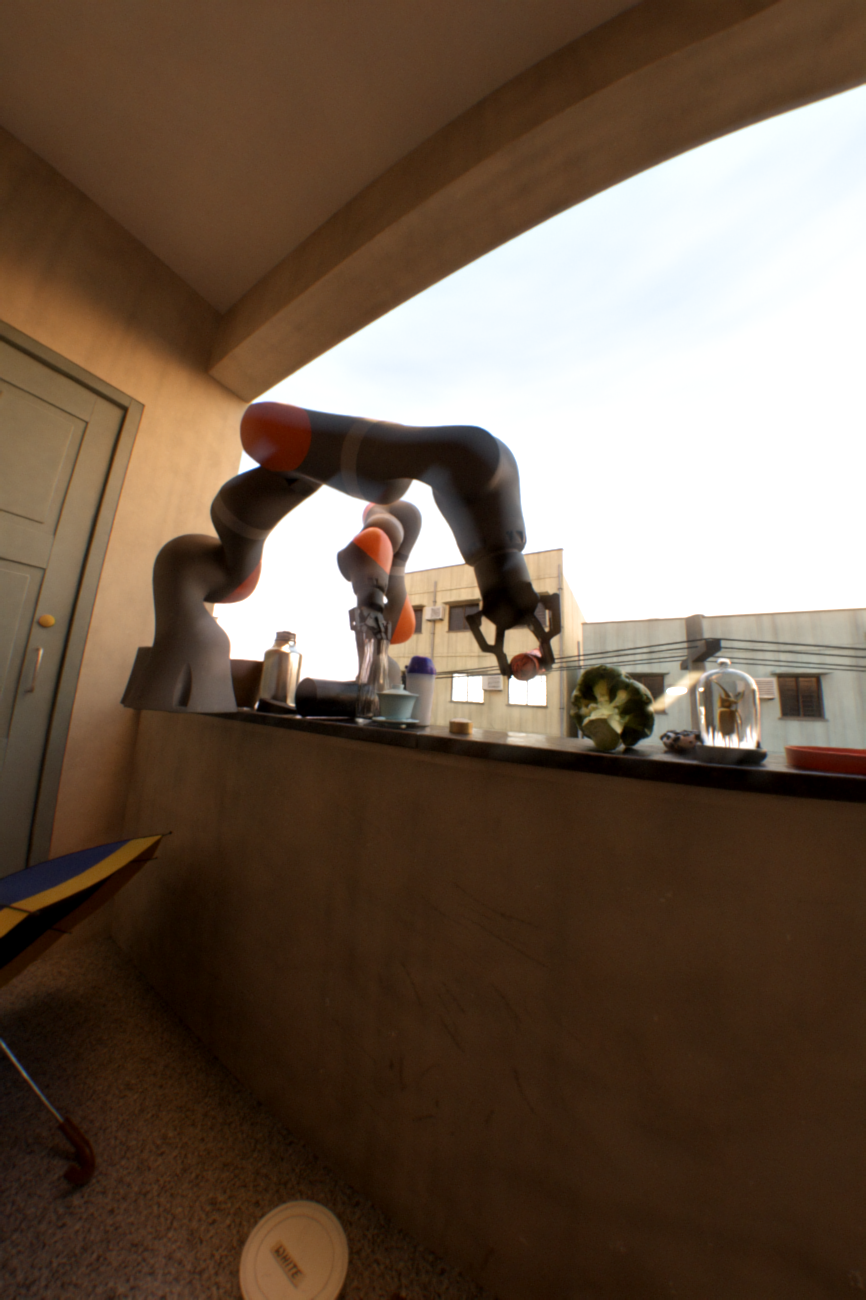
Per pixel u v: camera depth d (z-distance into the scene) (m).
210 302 1.626
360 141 1.061
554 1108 0.451
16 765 1.058
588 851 0.500
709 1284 0.310
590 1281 0.369
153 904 1.082
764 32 0.547
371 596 0.926
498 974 0.529
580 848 0.506
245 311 1.528
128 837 1.245
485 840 0.580
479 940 0.554
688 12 0.611
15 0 0.668
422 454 0.468
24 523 1.104
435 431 0.467
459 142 0.948
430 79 0.904
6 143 0.946
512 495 0.483
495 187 0.930
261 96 0.944
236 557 0.814
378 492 0.568
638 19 0.683
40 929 0.900
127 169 1.111
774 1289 0.282
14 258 1.018
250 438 0.592
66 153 1.039
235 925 0.861
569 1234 0.399
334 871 0.729
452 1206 0.483
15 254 1.019
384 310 1.313
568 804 0.525
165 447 1.463
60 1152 0.546
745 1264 0.301
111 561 1.291
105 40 0.772
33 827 1.075
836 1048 0.323
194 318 1.568
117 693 1.292
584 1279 0.373
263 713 0.918
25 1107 0.610
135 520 1.363
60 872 0.654
